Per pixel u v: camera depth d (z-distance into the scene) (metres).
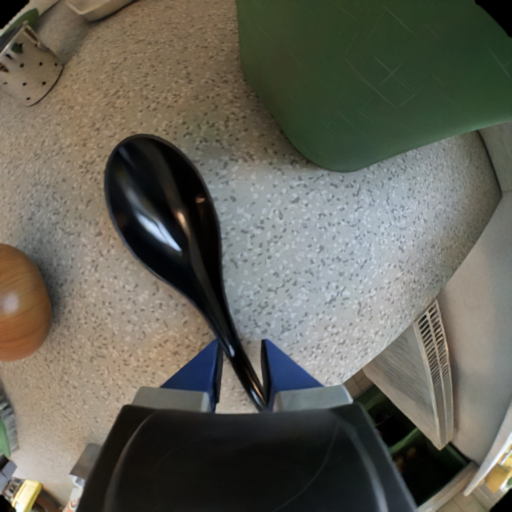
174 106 0.102
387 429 1.090
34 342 0.076
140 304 0.111
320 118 0.069
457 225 0.127
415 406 0.495
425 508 0.278
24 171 0.093
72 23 0.075
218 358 0.095
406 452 0.667
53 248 0.102
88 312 0.108
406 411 0.612
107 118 0.098
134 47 0.092
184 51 0.097
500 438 0.103
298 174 0.112
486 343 0.239
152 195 0.091
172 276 0.100
